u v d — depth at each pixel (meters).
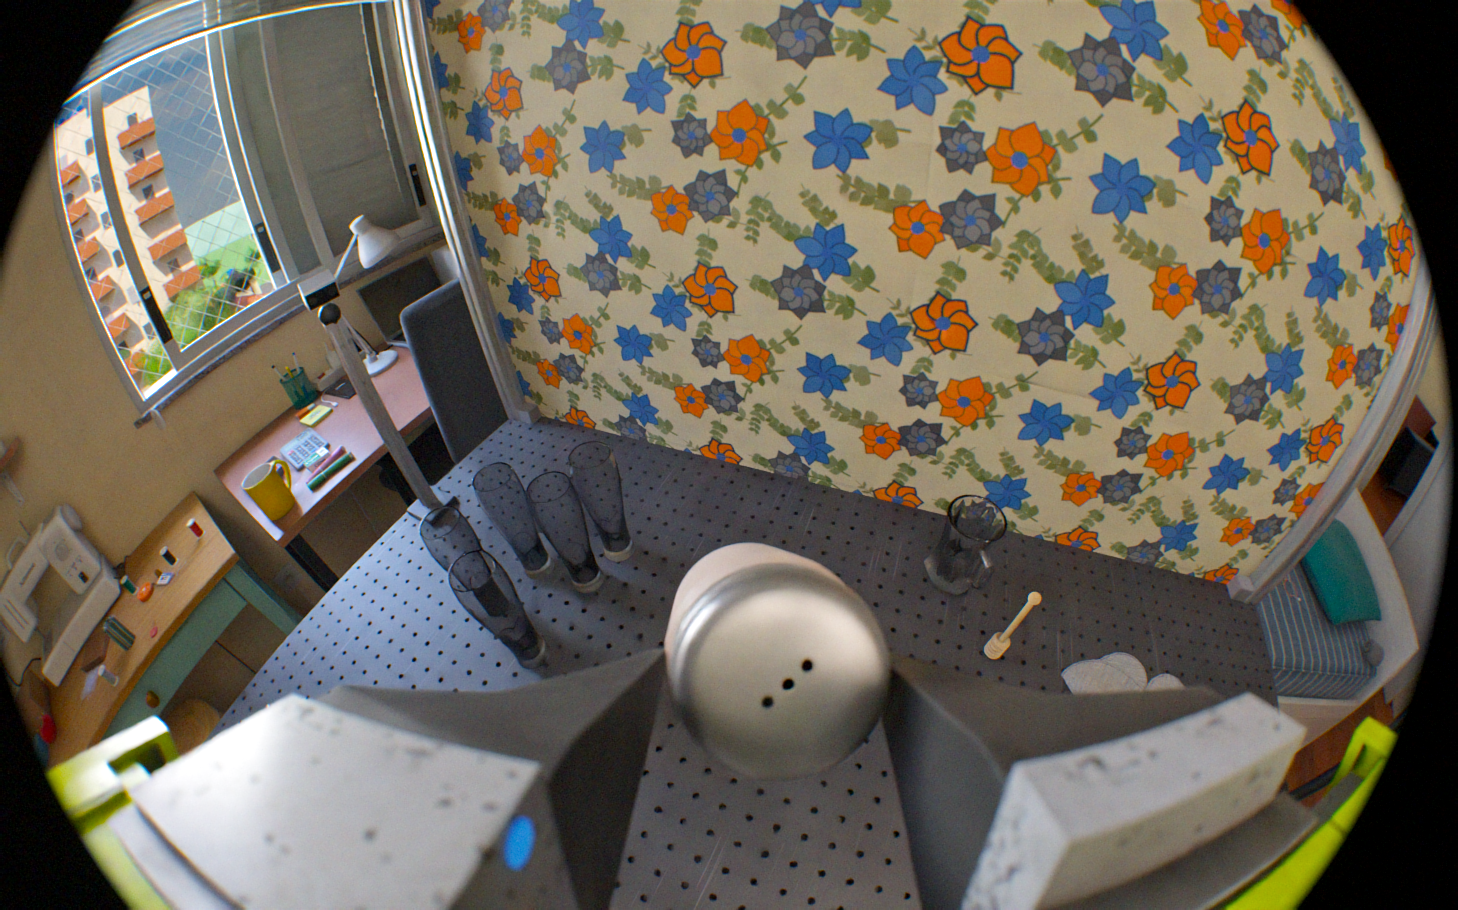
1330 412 0.237
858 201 0.388
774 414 0.592
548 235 0.550
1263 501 0.336
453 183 0.536
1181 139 0.216
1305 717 0.504
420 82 0.424
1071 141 0.270
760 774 0.067
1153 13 0.160
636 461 0.695
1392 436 0.557
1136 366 0.353
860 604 0.075
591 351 0.653
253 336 0.913
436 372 0.858
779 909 0.271
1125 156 0.253
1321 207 0.154
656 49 0.354
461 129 0.485
